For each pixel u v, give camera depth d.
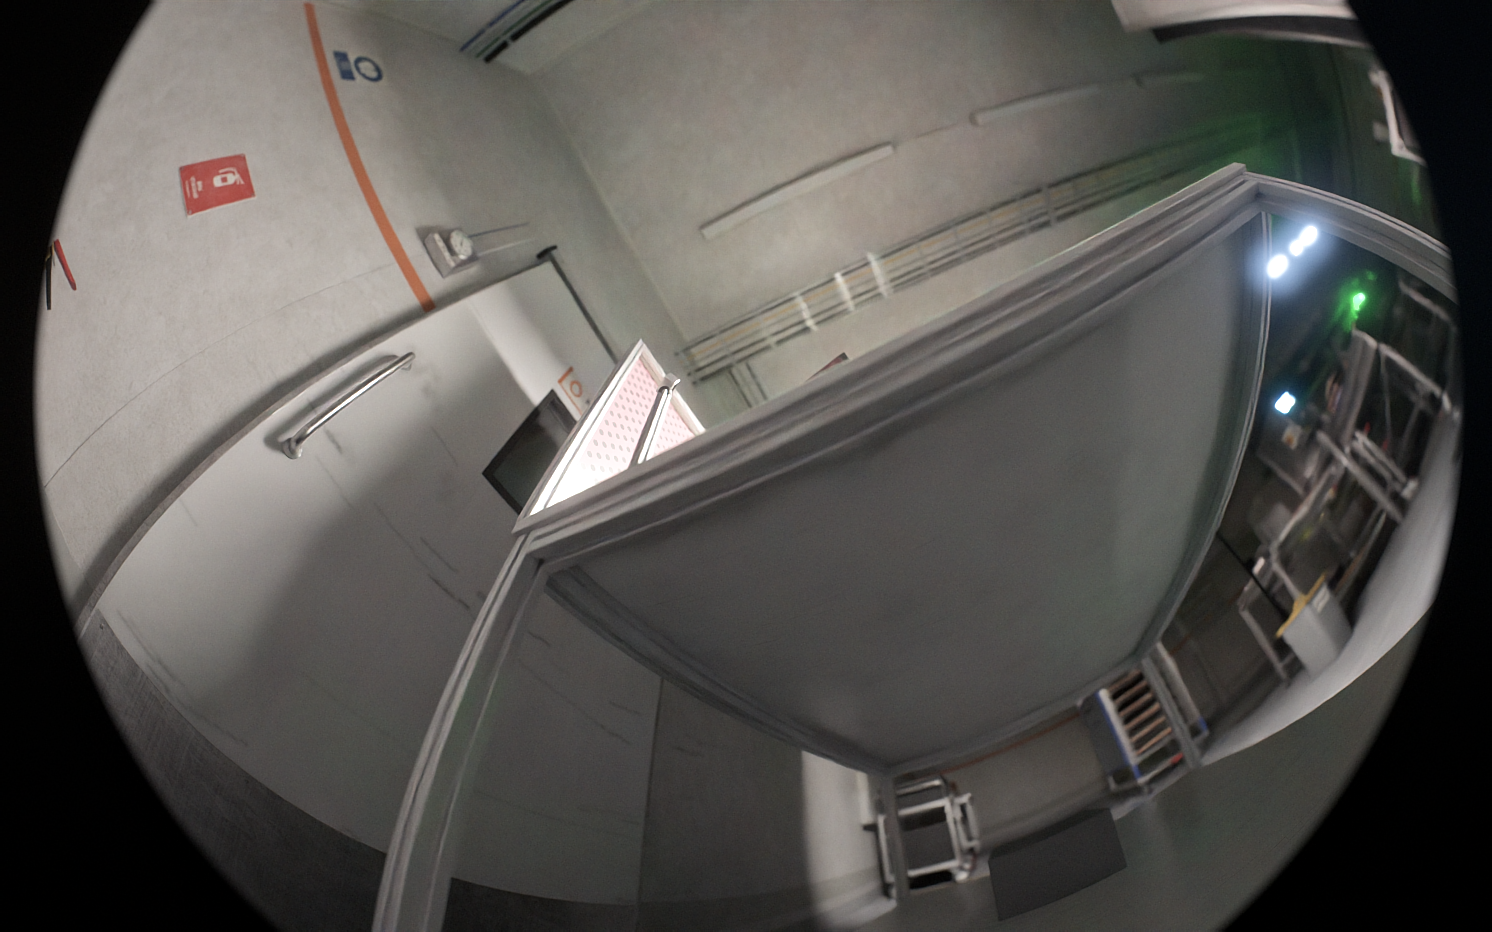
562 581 0.497
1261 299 0.294
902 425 0.379
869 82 2.330
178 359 0.217
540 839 0.443
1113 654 0.915
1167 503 0.538
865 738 0.965
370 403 0.645
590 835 0.543
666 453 0.469
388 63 0.852
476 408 0.965
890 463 0.458
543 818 0.491
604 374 1.724
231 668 0.152
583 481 0.731
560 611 0.928
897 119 2.452
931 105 2.381
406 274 0.898
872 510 0.491
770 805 1.261
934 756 1.179
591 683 0.879
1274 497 2.206
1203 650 2.799
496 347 1.129
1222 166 2.105
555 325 1.500
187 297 0.236
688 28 2.141
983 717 0.997
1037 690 0.937
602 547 0.454
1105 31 1.774
